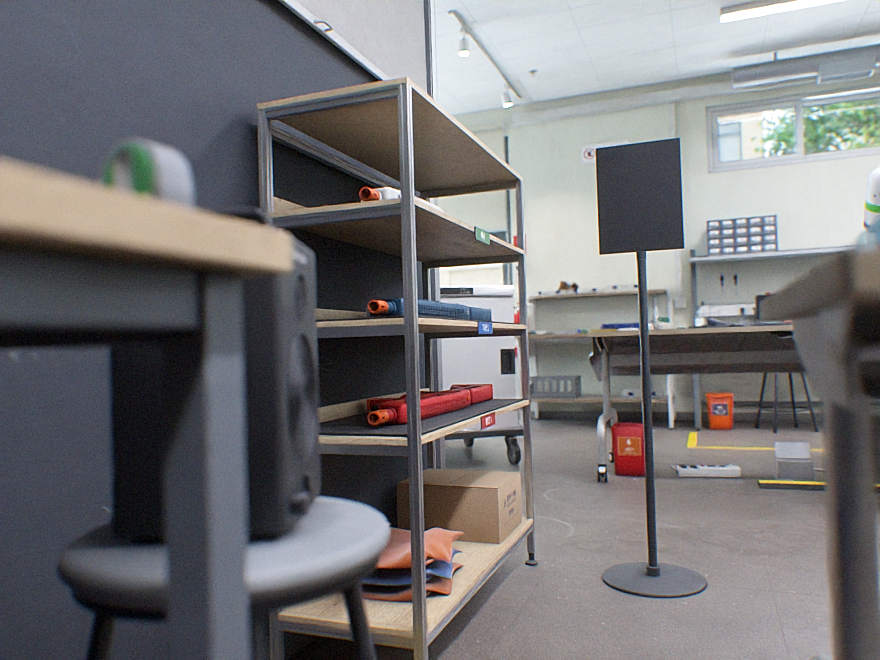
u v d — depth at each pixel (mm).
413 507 1306
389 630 1318
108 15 1123
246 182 1449
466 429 3791
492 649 1533
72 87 1053
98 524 1067
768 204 5449
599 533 2430
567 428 5399
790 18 4655
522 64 5288
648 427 1944
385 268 2068
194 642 461
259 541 636
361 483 1875
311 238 1682
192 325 457
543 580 1968
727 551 2183
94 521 1060
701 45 5042
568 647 1532
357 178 1851
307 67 1695
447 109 6246
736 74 5229
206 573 458
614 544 2294
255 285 631
